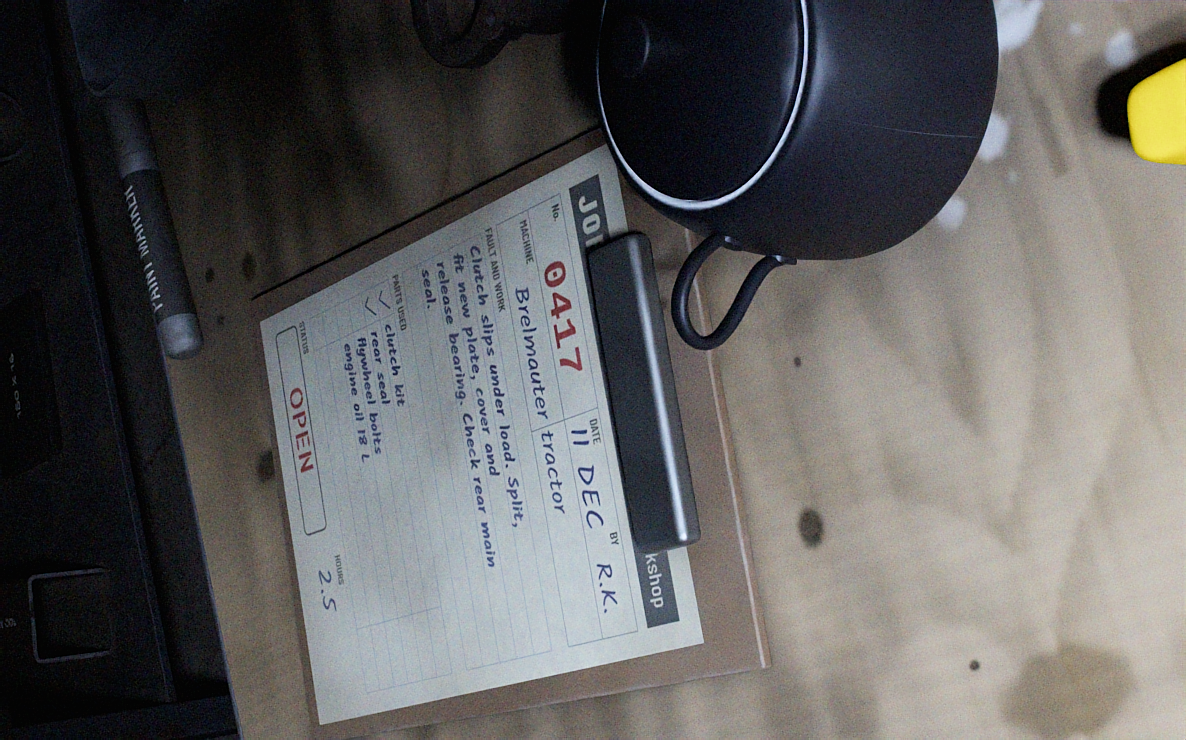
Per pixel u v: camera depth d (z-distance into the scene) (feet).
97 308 7.933
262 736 2.544
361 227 2.356
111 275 8.864
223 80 2.588
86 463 7.974
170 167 2.697
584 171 2.025
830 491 1.799
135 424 8.721
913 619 1.729
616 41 1.562
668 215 1.637
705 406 1.900
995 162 1.653
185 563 8.410
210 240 2.621
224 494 2.605
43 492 8.271
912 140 1.558
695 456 1.912
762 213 1.574
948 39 1.553
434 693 2.236
